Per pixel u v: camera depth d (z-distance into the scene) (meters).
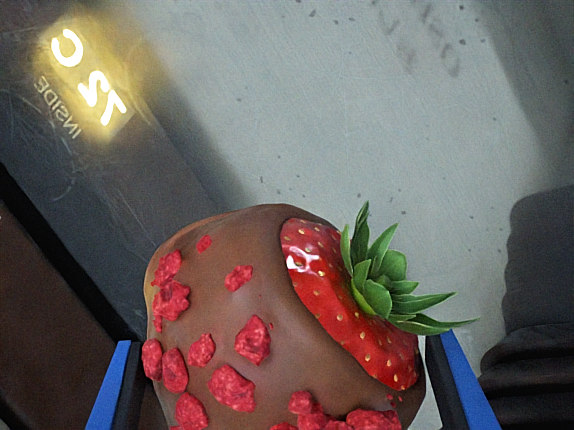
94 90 0.273
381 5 0.216
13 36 0.272
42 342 0.303
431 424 0.314
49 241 0.334
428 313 0.279
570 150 0.221
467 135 0.230
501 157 0.231
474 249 0.254
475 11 0.207
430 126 0.233
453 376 0.142
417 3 0.212
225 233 0.139
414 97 0.230
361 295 0.142
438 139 0.235
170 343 0.142
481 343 0.278
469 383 0.139
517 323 0.266
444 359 0.146
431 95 0.227
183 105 0.263
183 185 0.285
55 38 0.266
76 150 0.295
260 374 0.130
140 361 0.152
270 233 0.138
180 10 0.241
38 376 0.299
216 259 0.136
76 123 0.286
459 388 0.138
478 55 0.214
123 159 0.288
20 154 0.308
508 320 0.267
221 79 0.251
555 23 0.201
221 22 0.238
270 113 0.252
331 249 0.143
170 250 0.155
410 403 0.143
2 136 0.305
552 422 0.223
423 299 0.146
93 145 0.290
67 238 0.328
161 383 0.150
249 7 0.232
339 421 0.126
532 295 0.257
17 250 0.301
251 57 0.242
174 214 0.296
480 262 0.257
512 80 0.215
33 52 0.273
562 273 0.247
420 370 0.153
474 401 0.134
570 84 0.209
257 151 0.263
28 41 0.271
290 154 0.259
